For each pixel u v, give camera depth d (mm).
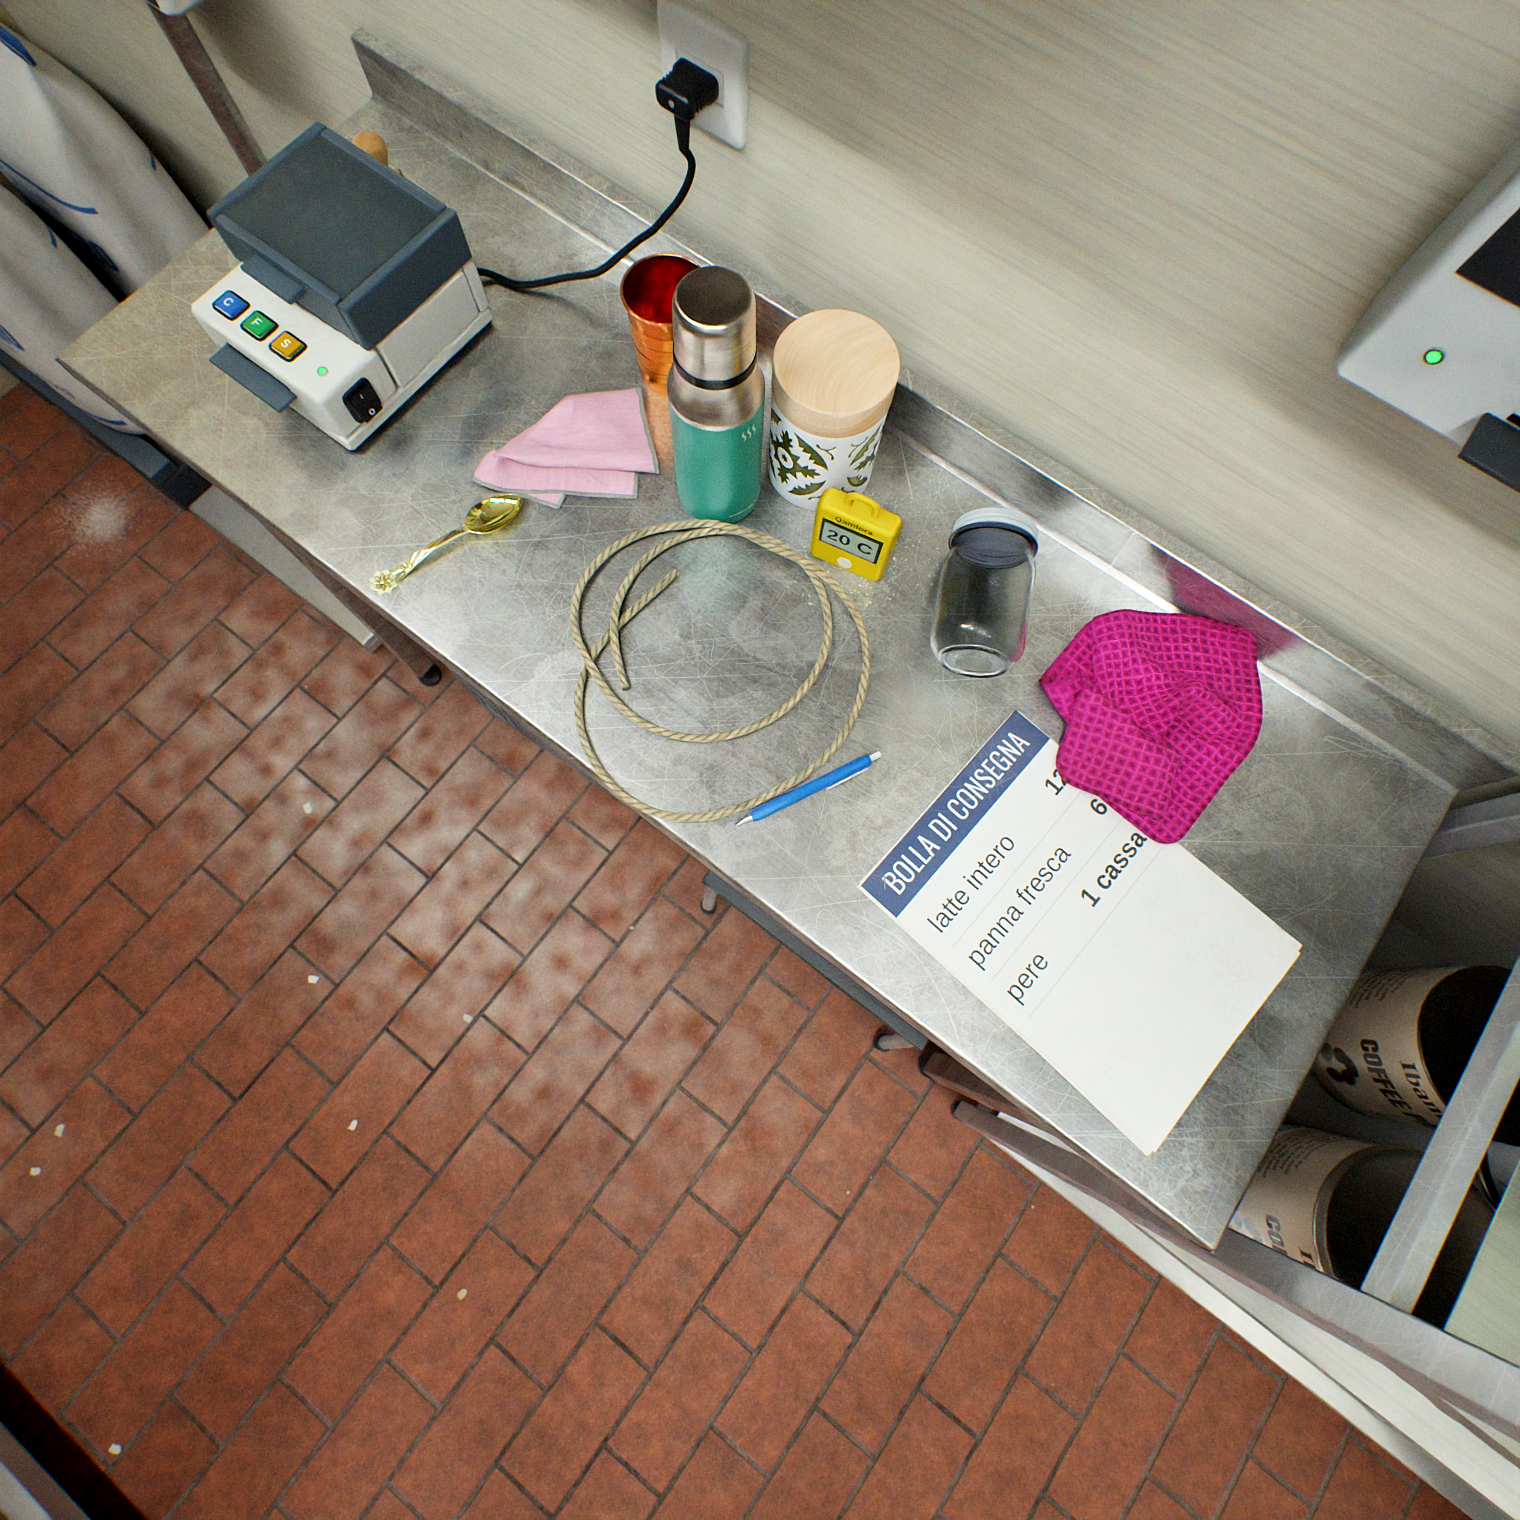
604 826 1608
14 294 1338
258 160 1158
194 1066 1475
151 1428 1326
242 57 1107
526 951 1541
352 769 1630
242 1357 1355
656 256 742
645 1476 1320
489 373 822
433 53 859
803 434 685
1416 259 439
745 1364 1366
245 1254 1396
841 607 758
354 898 1562
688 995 1524
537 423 793
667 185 796
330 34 944
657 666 739
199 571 1742
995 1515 1314
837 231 712
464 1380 1352
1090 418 699
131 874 1566
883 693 736
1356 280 497
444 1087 1473
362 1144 1445
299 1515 1298
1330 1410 1362
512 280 845
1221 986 670
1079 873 693
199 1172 1429
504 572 762
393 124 909
